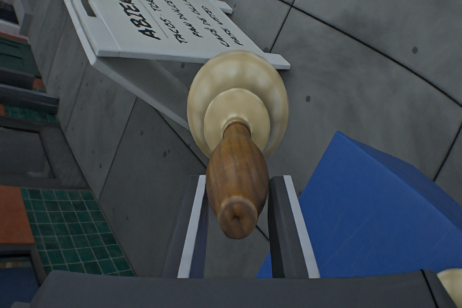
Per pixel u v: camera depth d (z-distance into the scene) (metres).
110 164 2.445
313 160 1.403
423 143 1.133
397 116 1.202
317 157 1.392
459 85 1.056
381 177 0.304
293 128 1.479
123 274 2.076
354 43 1.333
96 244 2.155
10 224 1.793
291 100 1.499
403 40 1.205
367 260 0.305
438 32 1.115
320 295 0.064
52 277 0.066
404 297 0.062
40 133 2.818
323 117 1.391
